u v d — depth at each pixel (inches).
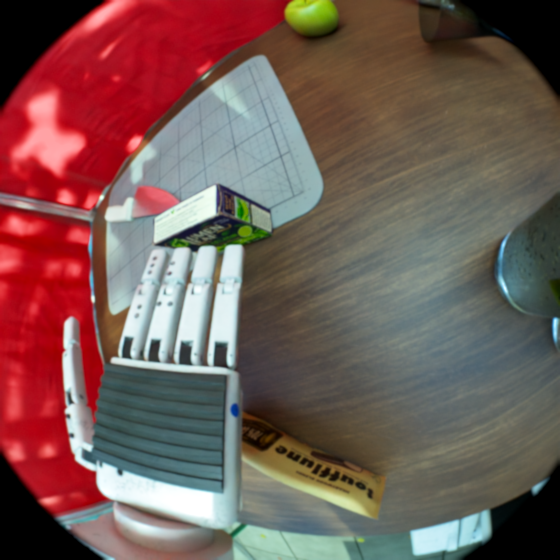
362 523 6.00
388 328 6.70
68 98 8.51
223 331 5.07
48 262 14.78
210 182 10.54
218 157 10.47
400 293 6.60
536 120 3.75
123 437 3.19
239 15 8.46
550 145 3.61
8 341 9.30
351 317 7.27
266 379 8.57
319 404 7.53
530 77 3.24
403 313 6.52
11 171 9.49
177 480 2.85
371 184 7.16
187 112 12.57
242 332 9.21
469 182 5.58
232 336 5.01
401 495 5.60
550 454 2.74
